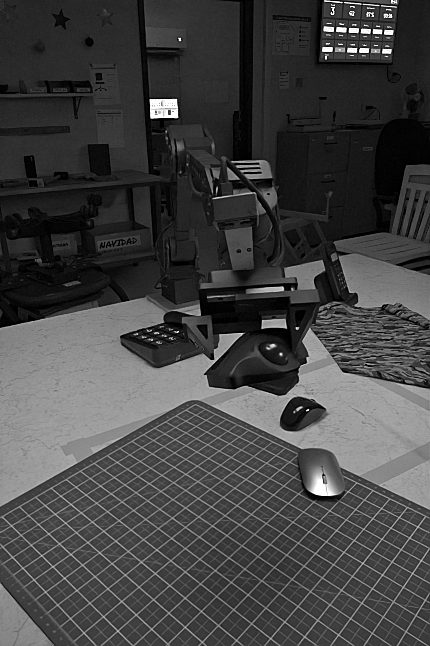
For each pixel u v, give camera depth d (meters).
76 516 0.723
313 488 0.746
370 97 5.287
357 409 0.961
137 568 0.641
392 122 3.604
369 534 0.684
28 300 2.221
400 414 0.944
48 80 3.765
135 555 0.659
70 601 0.600
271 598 0.599
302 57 4.745
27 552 0.667
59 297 2.248
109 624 0.573
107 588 0.615
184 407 0.973
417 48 5.374
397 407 0.965
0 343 1.254
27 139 3.822
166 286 1.461
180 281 1.420
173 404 0.988
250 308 0.564
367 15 4.855
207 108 7.328
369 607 0.587
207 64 7.120
